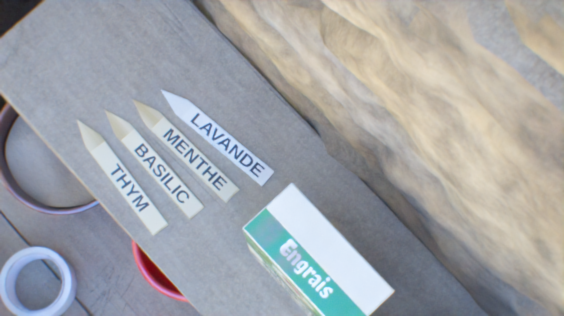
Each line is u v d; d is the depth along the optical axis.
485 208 0.867
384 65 0.829
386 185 1.179
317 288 1.006
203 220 1.210
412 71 0.763
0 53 1.248
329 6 0.819
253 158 1.219
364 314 1.001
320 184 1.216
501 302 1.086
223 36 1.250
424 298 1.192
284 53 1.080
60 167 1.628
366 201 1.212
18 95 1.239
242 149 1.221
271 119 1.230
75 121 1.233
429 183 0.997
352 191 1.214
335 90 1.017
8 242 1.674
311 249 1.012
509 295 1.054
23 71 1.244
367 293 1.004
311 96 1.127
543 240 0.806
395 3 0.702
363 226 1.207
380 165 1.082
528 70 0.603
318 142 1.224
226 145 1.222
